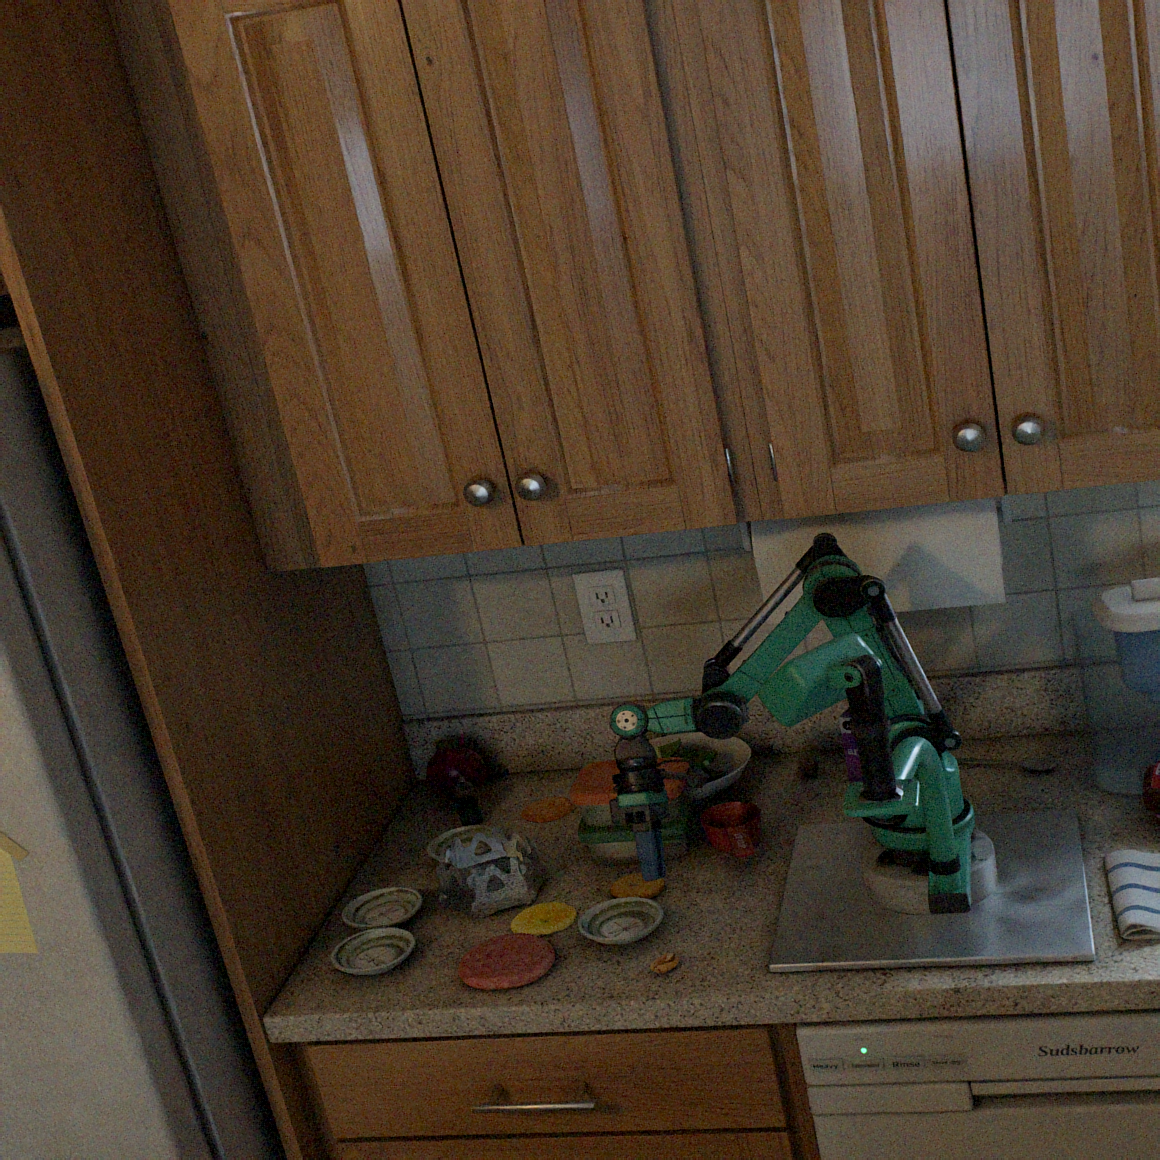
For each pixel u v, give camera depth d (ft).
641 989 5.988
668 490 6.264
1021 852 6.405
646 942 6.293
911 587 6.602
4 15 5.353
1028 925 5.907
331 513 6.535
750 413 6.169
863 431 6.057
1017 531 7.163
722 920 6.356
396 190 6.019
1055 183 5.643
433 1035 6.122
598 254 5.989
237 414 6.521
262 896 6.363
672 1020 5.918
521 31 5.745
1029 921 5.931
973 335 5.859
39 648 5.414
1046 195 5.670
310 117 5.979
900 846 6.075
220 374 6.471
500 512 6.412
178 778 5.877
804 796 7.244
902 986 5.737
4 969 5.610
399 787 7.863
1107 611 6.573
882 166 5.721
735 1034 6.010
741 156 5.769
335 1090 6.419
